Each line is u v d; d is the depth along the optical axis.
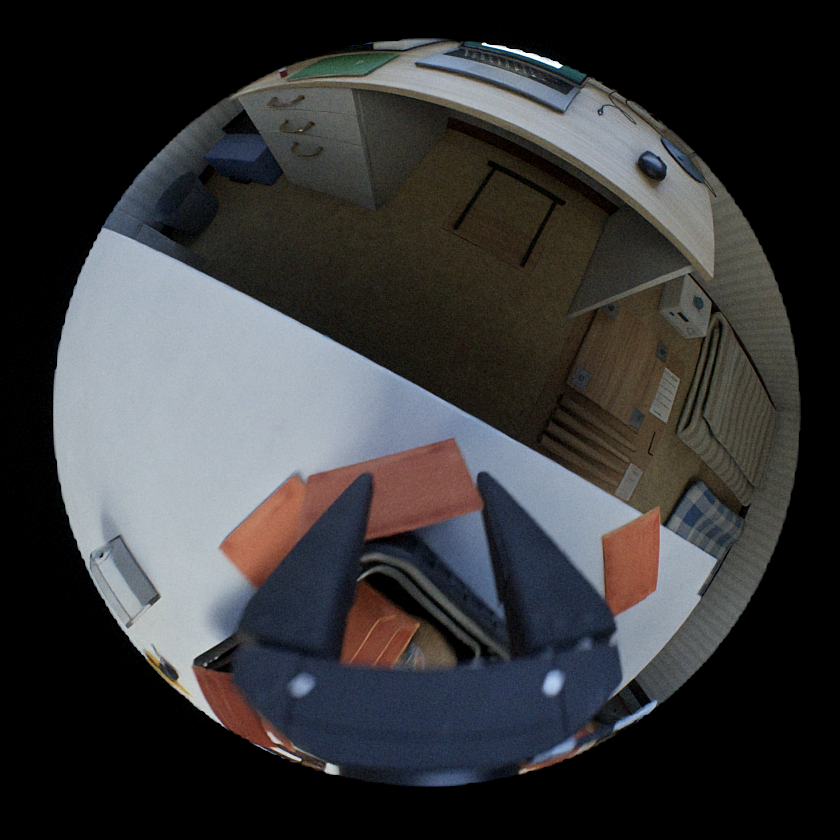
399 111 0.613
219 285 0.197
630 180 0.377
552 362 1.120
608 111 0.359
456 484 0.175
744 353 1.041
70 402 0.192
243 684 0.053
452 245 1.075
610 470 1.156
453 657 0.153
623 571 0.222
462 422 0.212
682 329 1.084
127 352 0.196
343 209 1.046
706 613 1.054
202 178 0.942
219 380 0.203
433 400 0.210
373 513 0.169
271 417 0.206
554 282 1.098
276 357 0.204
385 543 0.157
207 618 0.217
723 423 1.052
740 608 0.691
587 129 0.365
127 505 0.206
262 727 0.140
